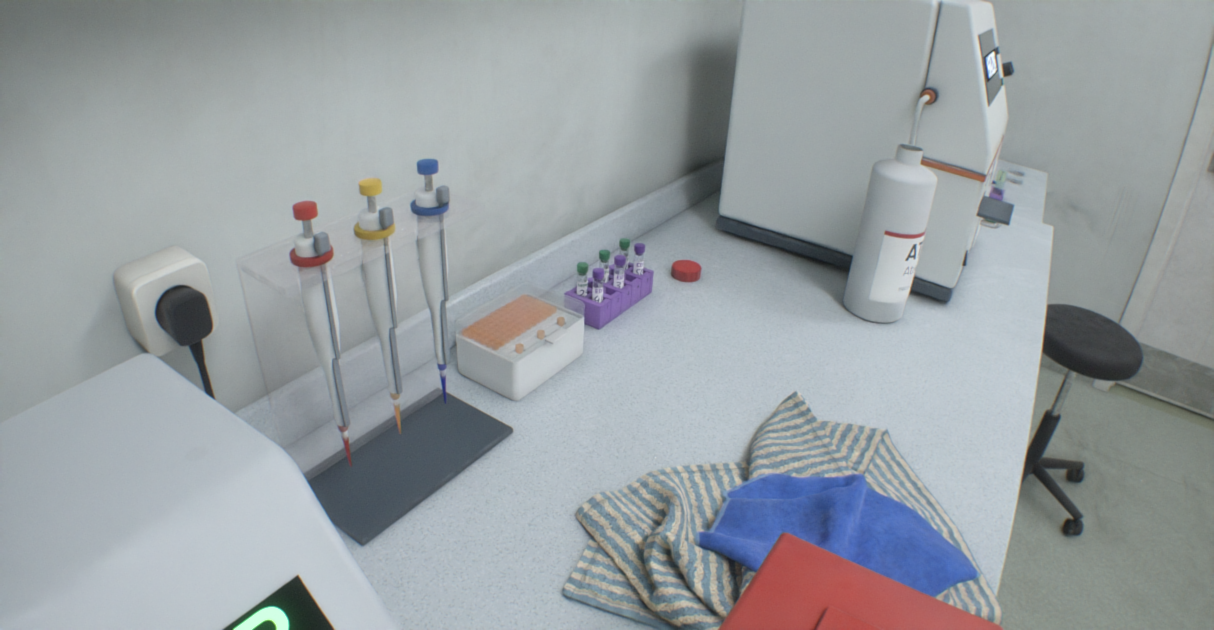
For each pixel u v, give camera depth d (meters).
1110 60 1.944
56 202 0.422
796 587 0.325
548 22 0.816
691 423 0.725
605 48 0.931
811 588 0.325
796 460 0.639
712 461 0.674
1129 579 1.554
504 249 0.894
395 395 0.607
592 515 0.589
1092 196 2.148
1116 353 1.528
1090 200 2.157
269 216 0.589
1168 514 1.759
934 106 0.876
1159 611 1.449
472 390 0.756
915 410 0.756
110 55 0.422
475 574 0.540
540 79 0.841
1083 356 1.519
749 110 1.040
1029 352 0.875
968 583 0.531
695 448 0.691
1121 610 1.468
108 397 0.340
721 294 0.976
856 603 0.316
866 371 0.822
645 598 0.517
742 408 0.751
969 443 0.705
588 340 0.856
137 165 0.469
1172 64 1.823
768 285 1.007
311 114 0.590
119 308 0.490
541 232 0.950
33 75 0.379
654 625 0.502
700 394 0.770
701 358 0.833
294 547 0.287
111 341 0.491
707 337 0.875
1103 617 1.455
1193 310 2.106
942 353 0.865
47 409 0.328
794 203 1.057
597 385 0.776
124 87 0.440
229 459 0.292
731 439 0.705
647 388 0.776
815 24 0.927
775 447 0.658
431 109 0.711
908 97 0.892
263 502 0.284
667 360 0.826
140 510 0.259
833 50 0.927
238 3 0.493
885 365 0.835
